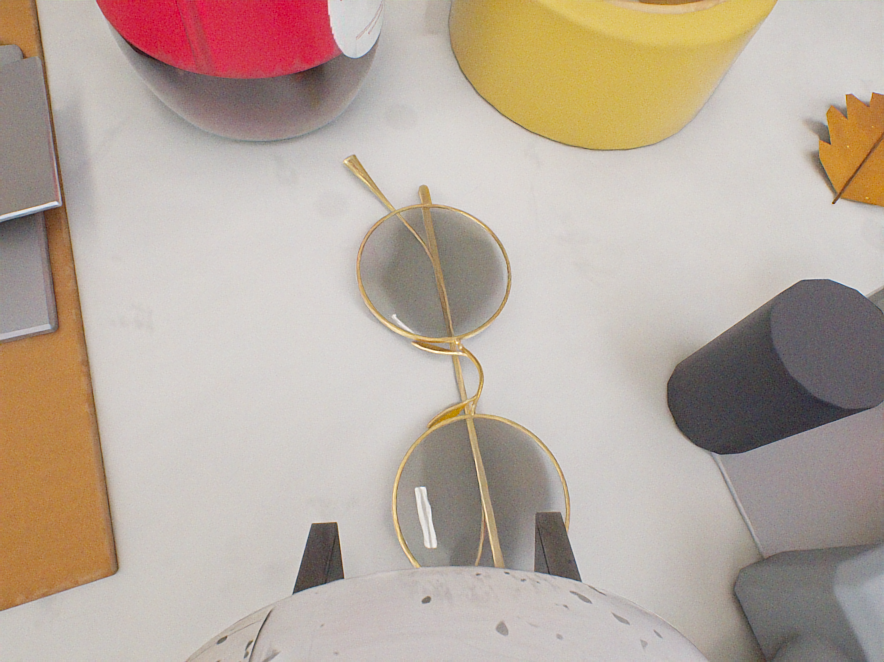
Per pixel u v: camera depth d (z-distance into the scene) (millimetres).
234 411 164
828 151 226
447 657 58
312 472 161
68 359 160
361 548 156
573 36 176
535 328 186
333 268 184
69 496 148
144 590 145
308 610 68
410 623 62
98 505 148
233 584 149
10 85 166
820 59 251
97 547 145
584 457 173
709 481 176
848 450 183
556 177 209
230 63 155
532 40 184
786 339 136
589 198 208
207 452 159
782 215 217
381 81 214
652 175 215
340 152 201
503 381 178
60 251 171
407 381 174
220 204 187
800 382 132
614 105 195
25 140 161
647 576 163
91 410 157
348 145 202
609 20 173
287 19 147
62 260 170
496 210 201
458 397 175
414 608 65
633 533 167
